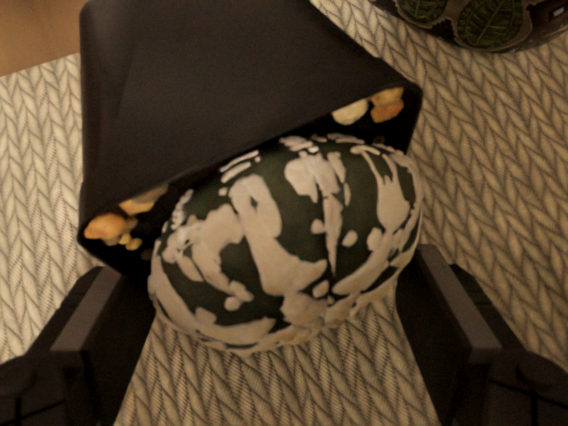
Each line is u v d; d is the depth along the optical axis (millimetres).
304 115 72
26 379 64
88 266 136
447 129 142
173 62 87
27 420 60
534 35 128
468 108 143
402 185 82
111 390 83
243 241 70
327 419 119
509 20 124
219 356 125
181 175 70
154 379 125
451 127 142
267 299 74
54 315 87
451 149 139
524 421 60
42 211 143
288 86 76
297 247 70
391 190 77
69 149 149
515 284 126
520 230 130
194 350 126
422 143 141
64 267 137
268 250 69
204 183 81
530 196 133
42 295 135
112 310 84
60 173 147
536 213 131
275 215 69
